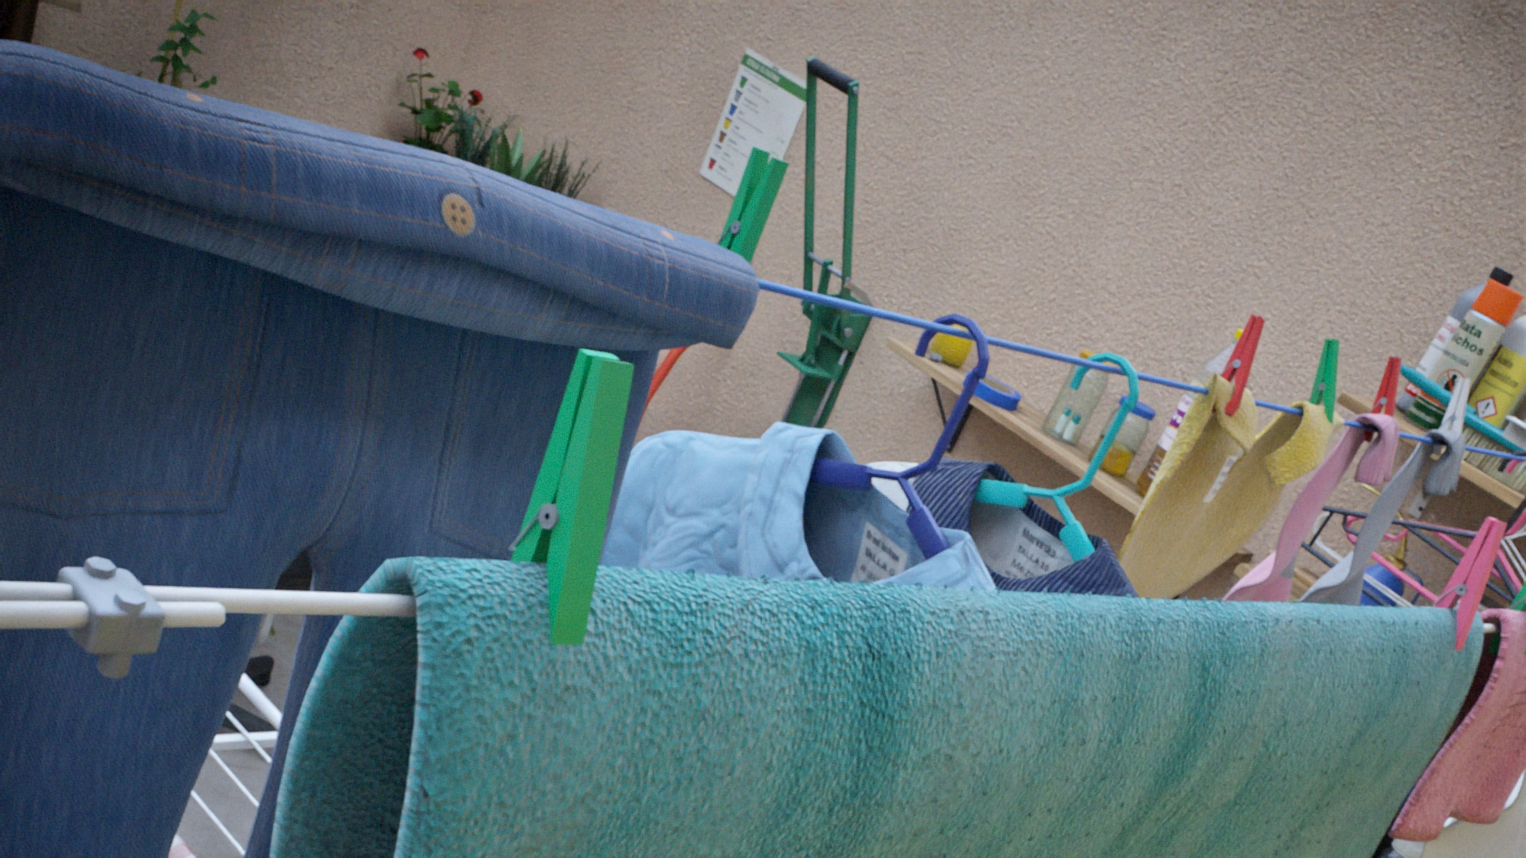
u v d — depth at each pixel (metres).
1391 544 2.876
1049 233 3.224
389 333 0.723
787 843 0.493
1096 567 1.158
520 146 4.010
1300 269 2.924
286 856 0.423
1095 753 0.620
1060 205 3.202
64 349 0.642
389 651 0.400
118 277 0.640
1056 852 0.651
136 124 0.555
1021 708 0.559
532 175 3.958
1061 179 3.195
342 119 4.068
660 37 3.786
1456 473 1.645
